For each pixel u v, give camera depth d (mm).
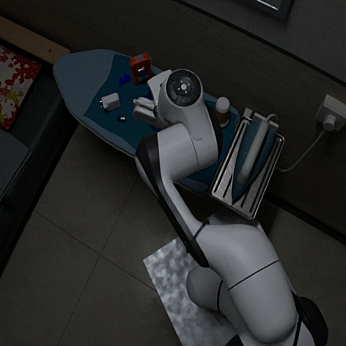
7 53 1795
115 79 1383
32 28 1806
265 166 1282
